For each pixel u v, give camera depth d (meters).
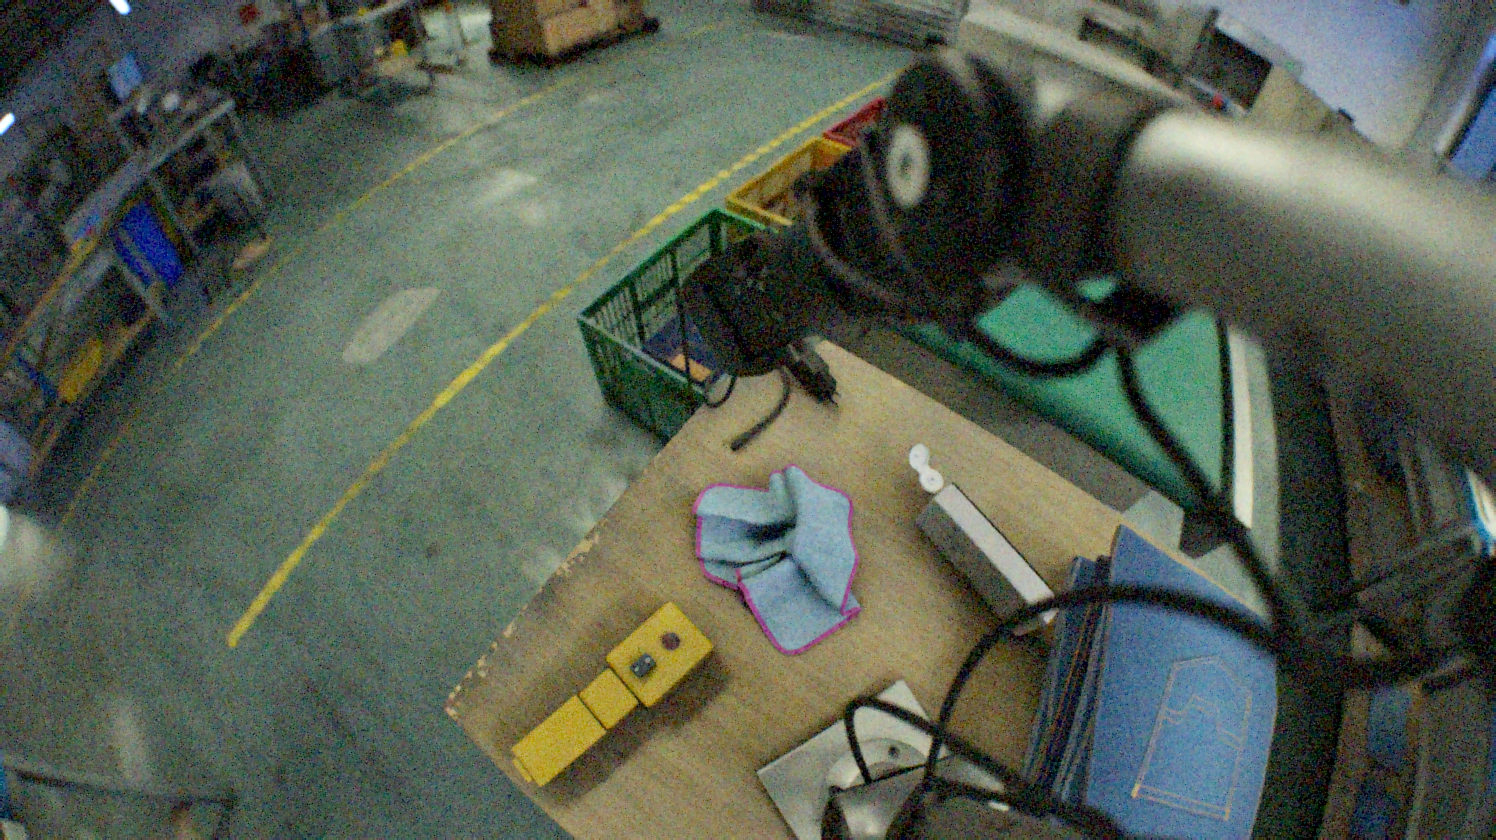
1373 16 0.913
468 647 1.072
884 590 0.468
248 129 3.505
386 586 1.131
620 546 0.485
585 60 3.199
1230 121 0.053
